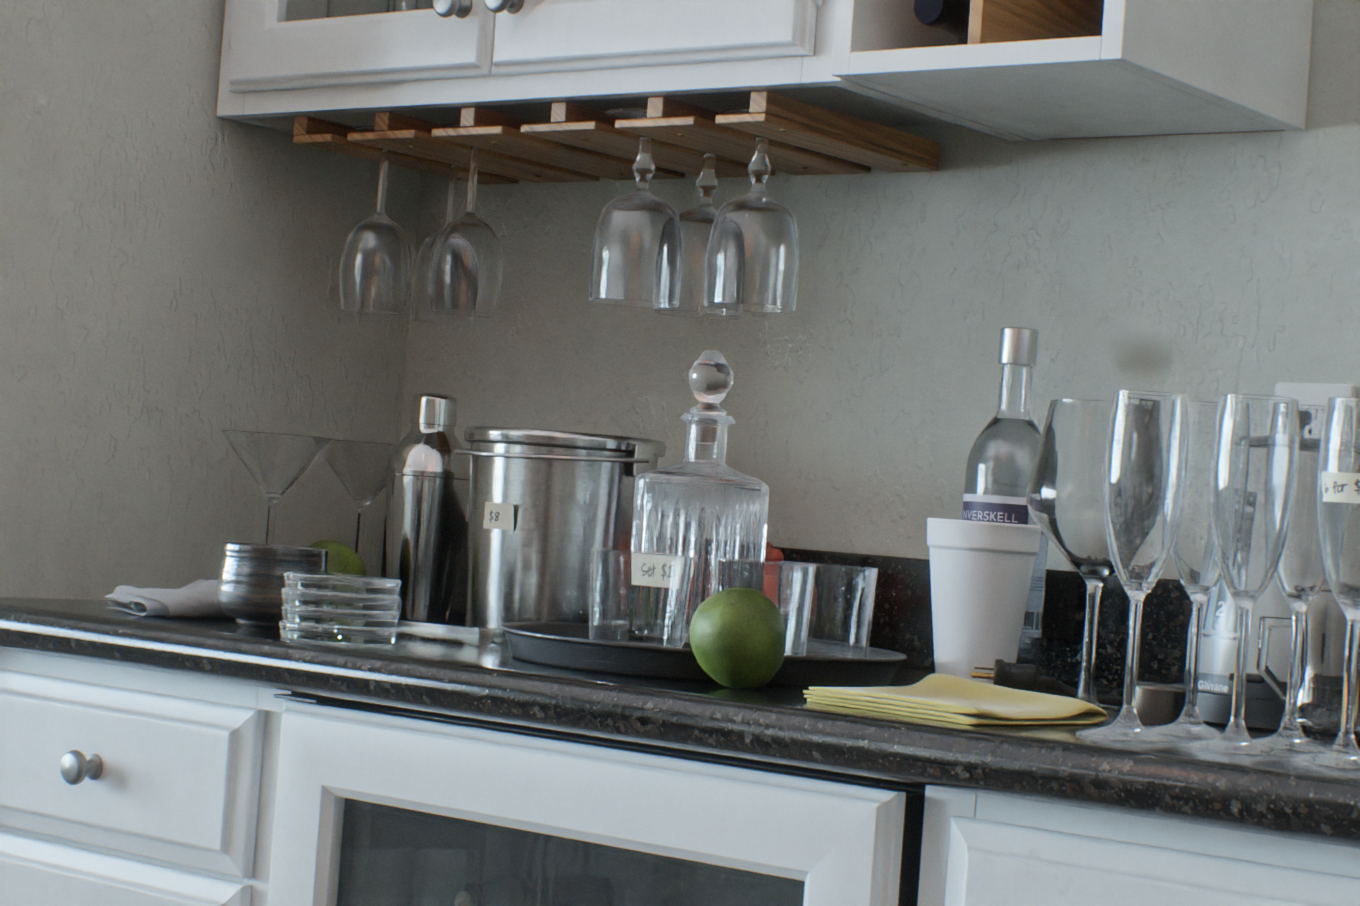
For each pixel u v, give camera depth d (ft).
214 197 8.419
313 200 8.768
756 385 8.182
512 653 6.667
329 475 8.881
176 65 8.269
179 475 8.350
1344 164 6.991
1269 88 6.875
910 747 5.416
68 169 7.947
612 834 5.992
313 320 8.792
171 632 6.928
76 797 7.242
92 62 8.003
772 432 8.130
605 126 7.477
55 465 7.955
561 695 6.031
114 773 7.148
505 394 8.850
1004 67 6.460
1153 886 5.150
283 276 8.674
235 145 8.481
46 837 7.415
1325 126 7.033
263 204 8.589
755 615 6.024
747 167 8.029
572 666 6.380
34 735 7.377
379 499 9.079
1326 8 7.055
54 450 7.949
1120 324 7.384
